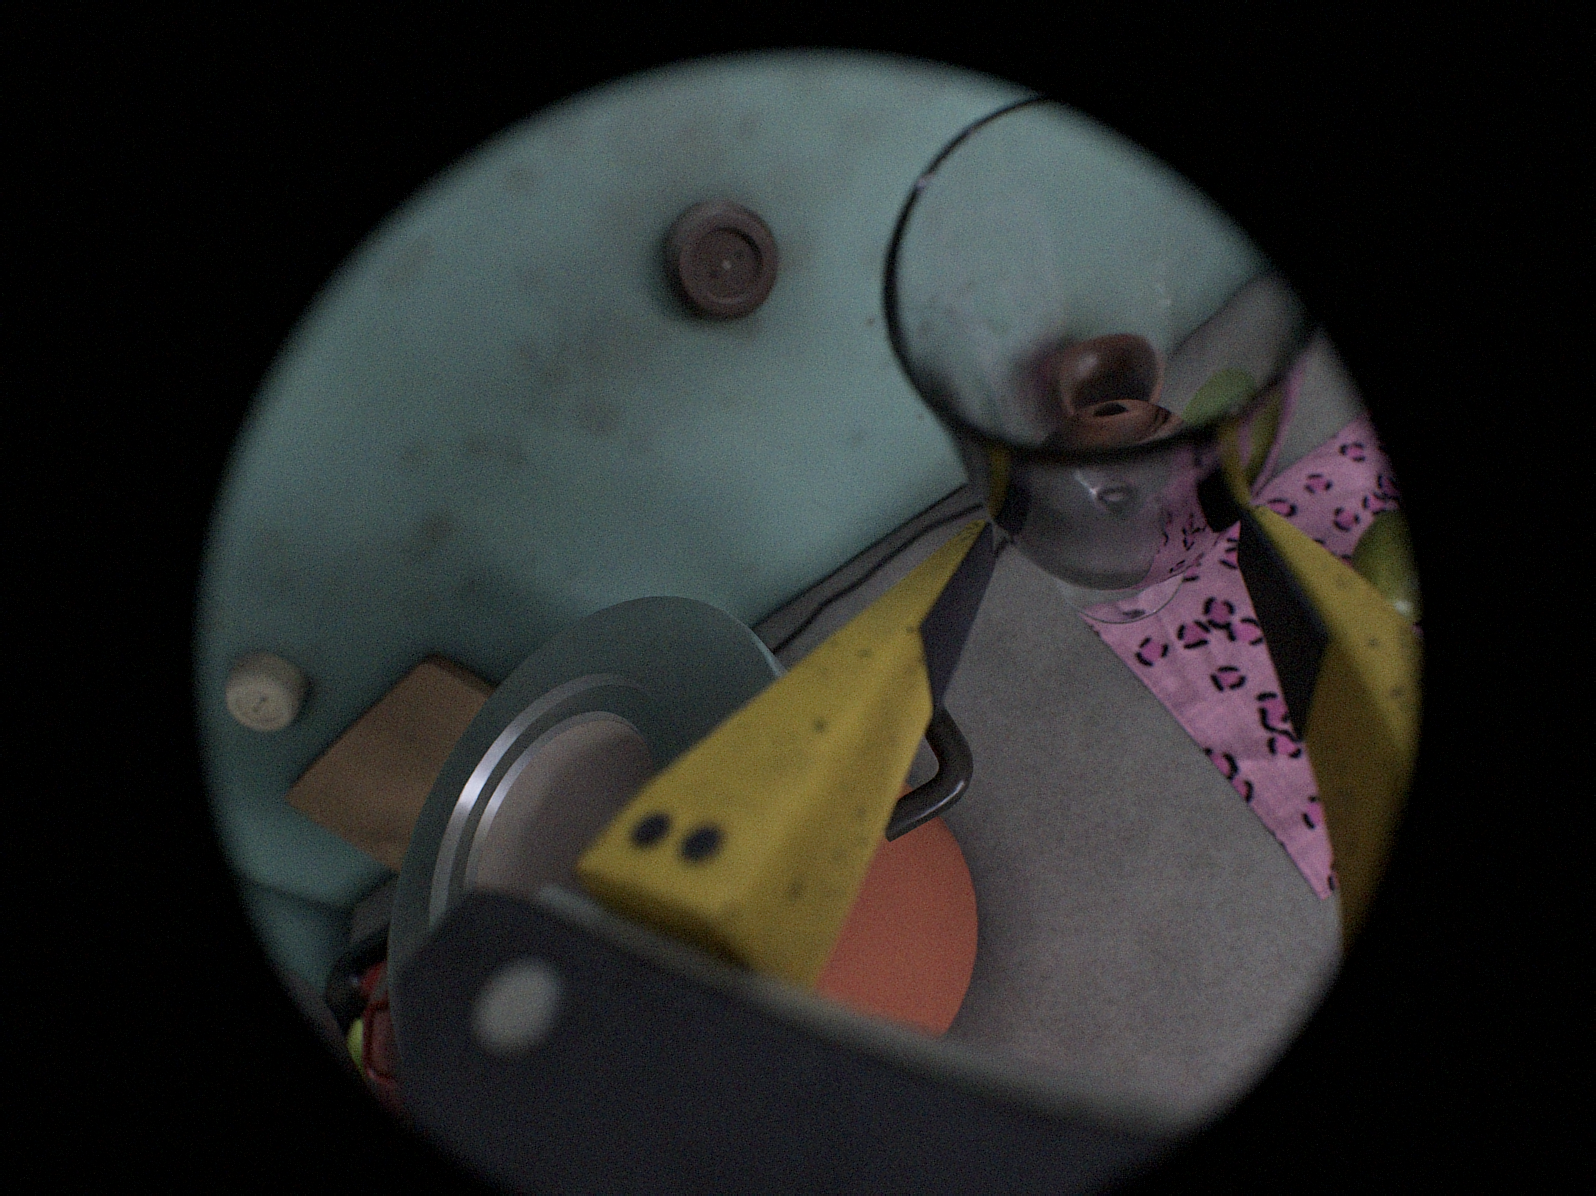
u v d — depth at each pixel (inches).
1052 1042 10.70
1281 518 3.52
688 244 11.18
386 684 18.39
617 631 8.77
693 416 15.46
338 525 14.04
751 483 17.59
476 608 17.55
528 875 8.99
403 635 17.28
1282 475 14.00
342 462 12.95
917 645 3.32
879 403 16.95
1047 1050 10.66
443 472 14.18
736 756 2.47
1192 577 14.08
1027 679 15.14
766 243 11.63
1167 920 10.78
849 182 12.22
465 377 12.72
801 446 17.21
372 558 15.10
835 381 16.00
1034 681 15.01
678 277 11.71
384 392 12.22
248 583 13.97
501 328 12.24
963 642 4.16
